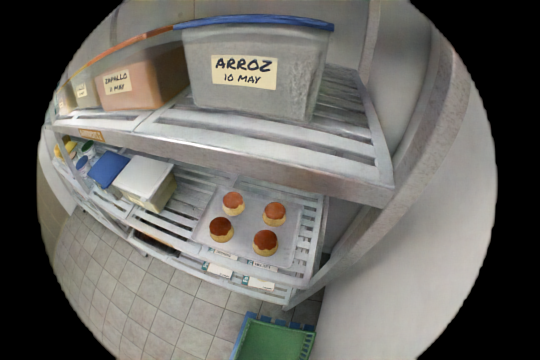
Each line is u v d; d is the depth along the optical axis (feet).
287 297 2.707
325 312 2.973
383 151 0.676
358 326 1.619
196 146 0.672
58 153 2.504
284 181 0.678
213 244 1.835
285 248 1.844
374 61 1.464
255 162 0.651
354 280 2.340
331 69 1.366
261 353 2.278
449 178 0.967
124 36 1.684
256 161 0.646
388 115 1.823
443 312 0.527
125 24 1.500
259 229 1.971
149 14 1.437
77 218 4.175
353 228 3.139
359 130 0.760
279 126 0.736
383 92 1.663
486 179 0.493
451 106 0.295
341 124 0.778
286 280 1.637
